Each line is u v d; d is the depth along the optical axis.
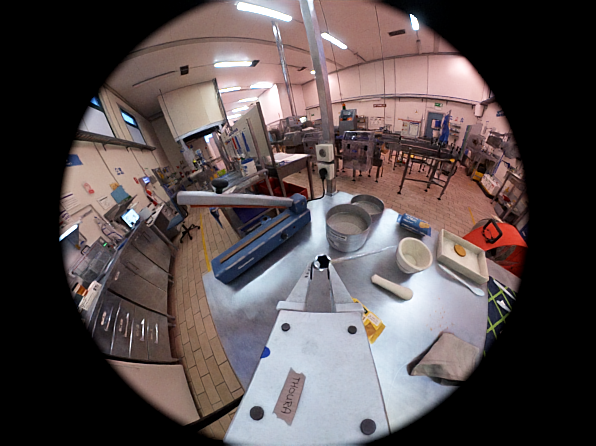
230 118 11.928
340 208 0.438
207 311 0.971
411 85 2.760
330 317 0.072
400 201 1.708
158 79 1.478
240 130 0.897
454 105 1.872
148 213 1.634
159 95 2.252
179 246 1.912
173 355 0.555
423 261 0.245
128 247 0.737
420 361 0.099
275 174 1.269
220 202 0.272
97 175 0.642
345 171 2.975
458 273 0.193
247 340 0.224
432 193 1.678
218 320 0.266
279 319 0.074
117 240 0.866
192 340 0.716
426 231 0.303
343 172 2.941
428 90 2.352
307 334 0.060
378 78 3.593
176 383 0.302
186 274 1.377
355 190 2.193
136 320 0.424
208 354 0.634
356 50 2.495
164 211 1.930
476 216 0.965
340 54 2.947
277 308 0.093
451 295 0.167
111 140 0.844
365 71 3.727
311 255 0.398
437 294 0.189
